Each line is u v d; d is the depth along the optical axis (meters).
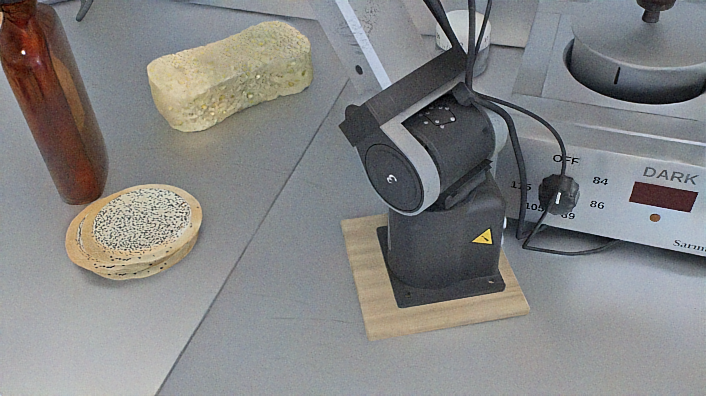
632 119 0.564
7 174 0.708
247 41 0.793
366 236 0.612
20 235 0.642
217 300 0.577
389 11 0.475
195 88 0.728
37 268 0.611
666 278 0.576
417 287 0.562
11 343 0.553
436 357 0.528
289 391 0.511
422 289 0.561
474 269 0.560
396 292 0.559
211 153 0.721
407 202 0.483
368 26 0.465
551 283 0.577
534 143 0.554
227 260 0.609
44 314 0.573
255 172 0.695
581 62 0.607
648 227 0.572
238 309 0.569
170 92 0.725
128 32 0.914
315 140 0.730
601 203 0.571
